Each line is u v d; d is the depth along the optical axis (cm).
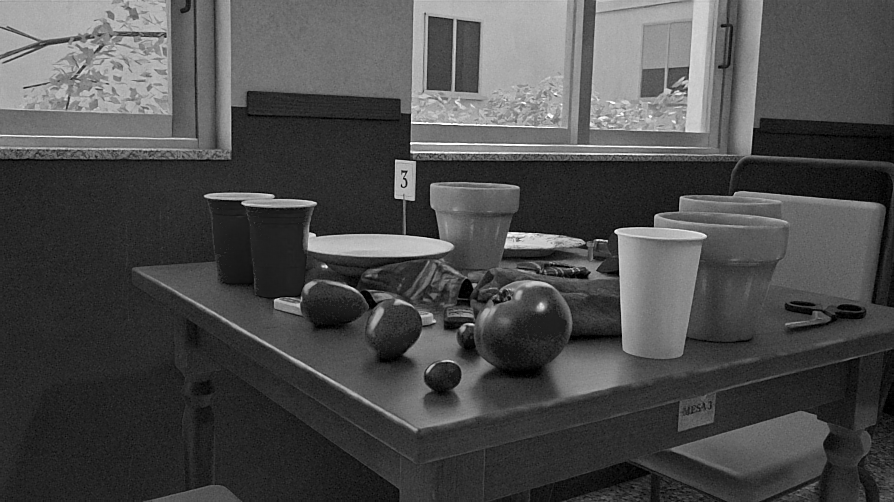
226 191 158.2
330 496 180.3
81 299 145.8
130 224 148.9
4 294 138.7
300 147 165.7
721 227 85.2
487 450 73.5
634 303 82.2
